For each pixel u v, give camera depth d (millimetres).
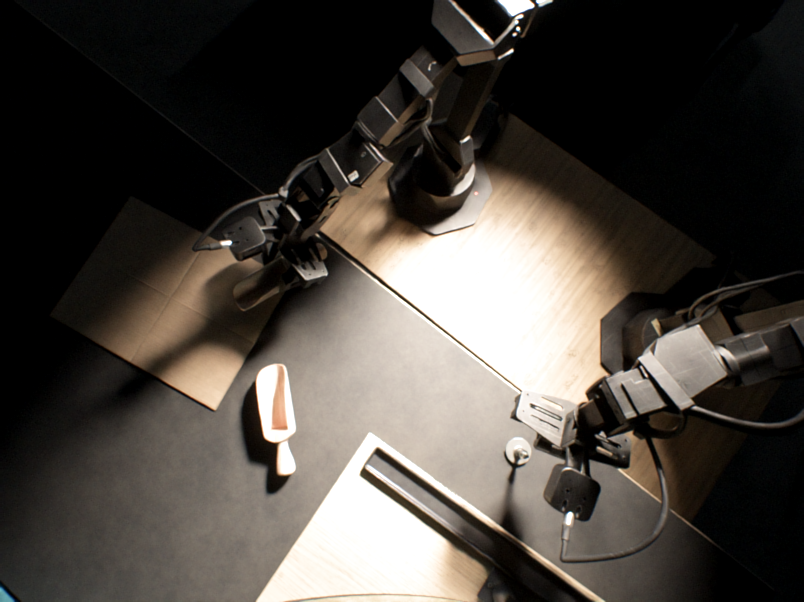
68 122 815
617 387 442
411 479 668
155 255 760
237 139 1795
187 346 730
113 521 683
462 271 864
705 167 1755
